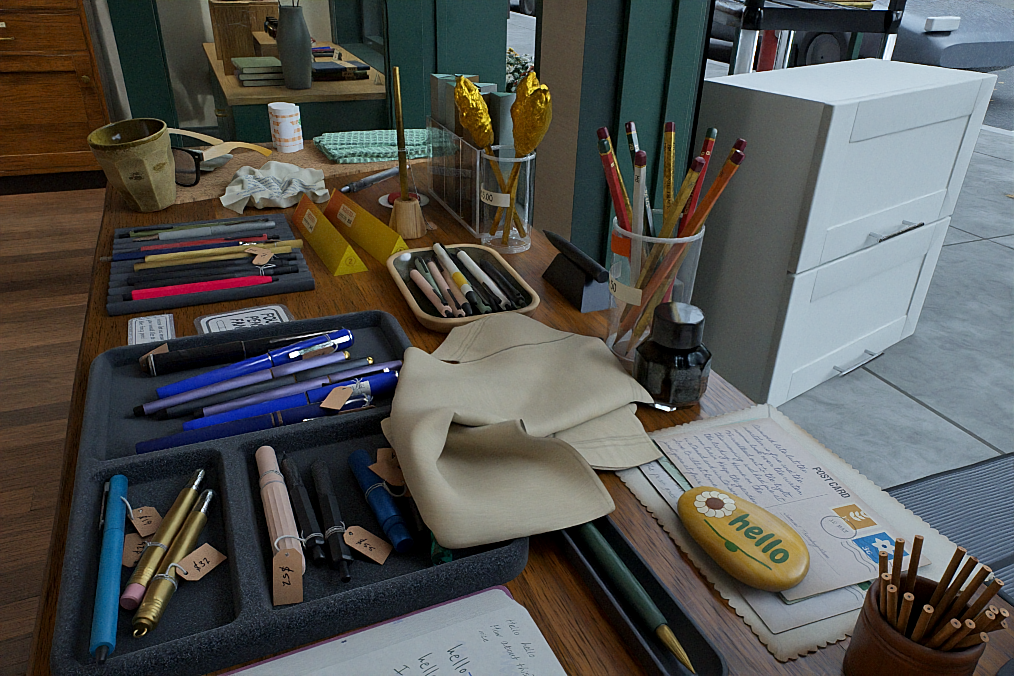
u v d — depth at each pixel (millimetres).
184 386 501
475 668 312
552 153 1692
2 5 2899
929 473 1711
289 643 336
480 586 369
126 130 837
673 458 464
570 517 392
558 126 1644
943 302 2543
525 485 402
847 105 1566
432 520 370
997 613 288
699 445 477
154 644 333
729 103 1734
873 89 1713
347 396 486
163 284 641
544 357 544
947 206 2094
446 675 308
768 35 6168
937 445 1809
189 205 866
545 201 1767
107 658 326
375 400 510
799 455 471
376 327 603
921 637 297
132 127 838
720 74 6818
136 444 440
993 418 1922
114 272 673
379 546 385
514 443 403
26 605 1303
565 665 334
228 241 737
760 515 394
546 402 482
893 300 2137
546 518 385
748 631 354
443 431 402
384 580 355
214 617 347
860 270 1914
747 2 2333
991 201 3588
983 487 1660
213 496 408
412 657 317
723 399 534
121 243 736
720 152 1790
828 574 383
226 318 618
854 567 387
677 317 497
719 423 505
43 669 325
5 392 1882
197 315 623
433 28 2438
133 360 542
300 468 443
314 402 489
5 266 2559
